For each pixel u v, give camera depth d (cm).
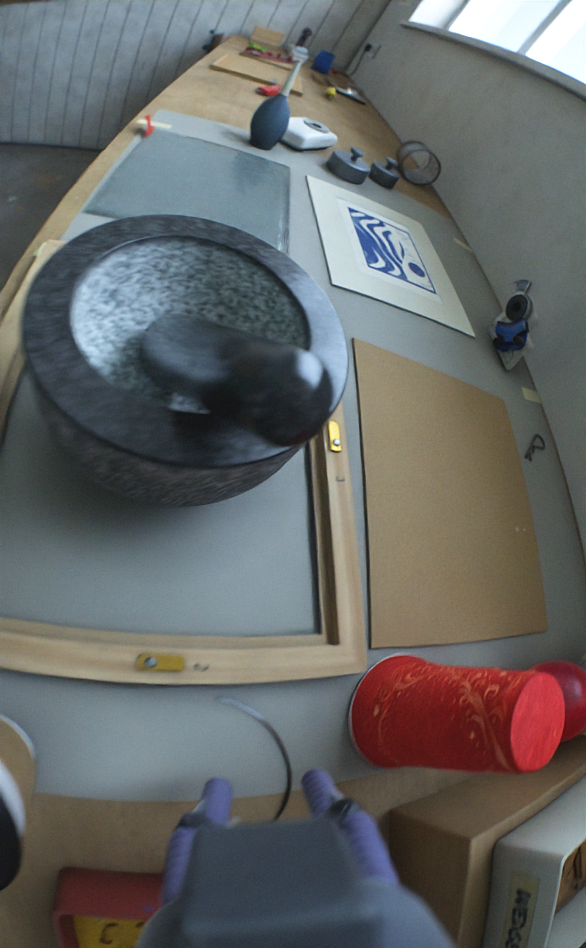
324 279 37.8
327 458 26.8
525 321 42.0
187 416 14.0
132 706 17.1
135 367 21.2
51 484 20.1
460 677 17.3
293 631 22.3
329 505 25.4
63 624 17.4
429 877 13.7
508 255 54.4
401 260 46.6
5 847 5.5
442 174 71.4
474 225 62.2
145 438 13.0
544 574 33.6
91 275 15.6
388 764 19.5
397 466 30.6
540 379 48.3
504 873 11.3
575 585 35.2
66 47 107.2
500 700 13.9
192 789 16.1
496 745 12.8
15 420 20.5
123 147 36.5
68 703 15.8
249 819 16.3
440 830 14.9
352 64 135.1
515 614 29.5
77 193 30.3
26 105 132.1
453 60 64.5
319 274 37.9
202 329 13.6
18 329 21.4
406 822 17.2
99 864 12.0
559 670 23.0
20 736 12.5
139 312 20.6
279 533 24.6
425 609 26.2
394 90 94.1
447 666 19.8
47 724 14.8
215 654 18.9
